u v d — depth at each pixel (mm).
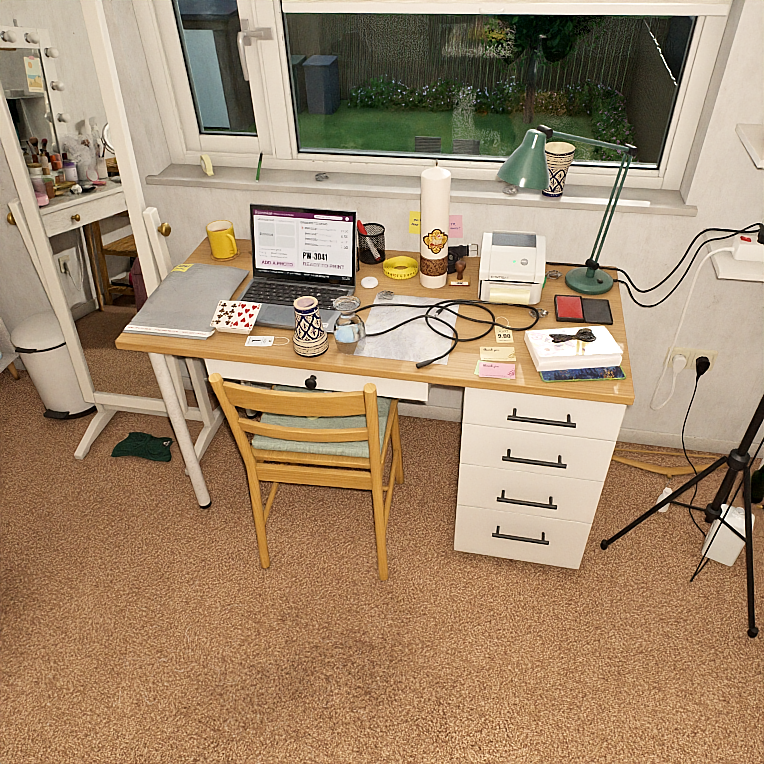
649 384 2173
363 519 2113
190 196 2070
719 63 1593
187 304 1743
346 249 1767
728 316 1953
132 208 1852
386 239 2024
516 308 1722
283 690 1691
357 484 1716
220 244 1939
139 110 1917
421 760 1552
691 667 1705
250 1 1768
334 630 1816
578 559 1878
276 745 1588
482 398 1556
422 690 1680
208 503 2160
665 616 1818
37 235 1971
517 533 1859
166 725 1633
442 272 1784
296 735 1605
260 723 1629
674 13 1504
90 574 1983
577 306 1696
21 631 1844
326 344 1594
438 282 1799
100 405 2440
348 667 1733
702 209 1764
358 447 1705
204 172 2048
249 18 1797
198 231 2151
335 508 2151
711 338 2013
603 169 1856
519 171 1418
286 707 1658
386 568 1892
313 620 1842
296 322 1545
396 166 1968
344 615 1851
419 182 1936
